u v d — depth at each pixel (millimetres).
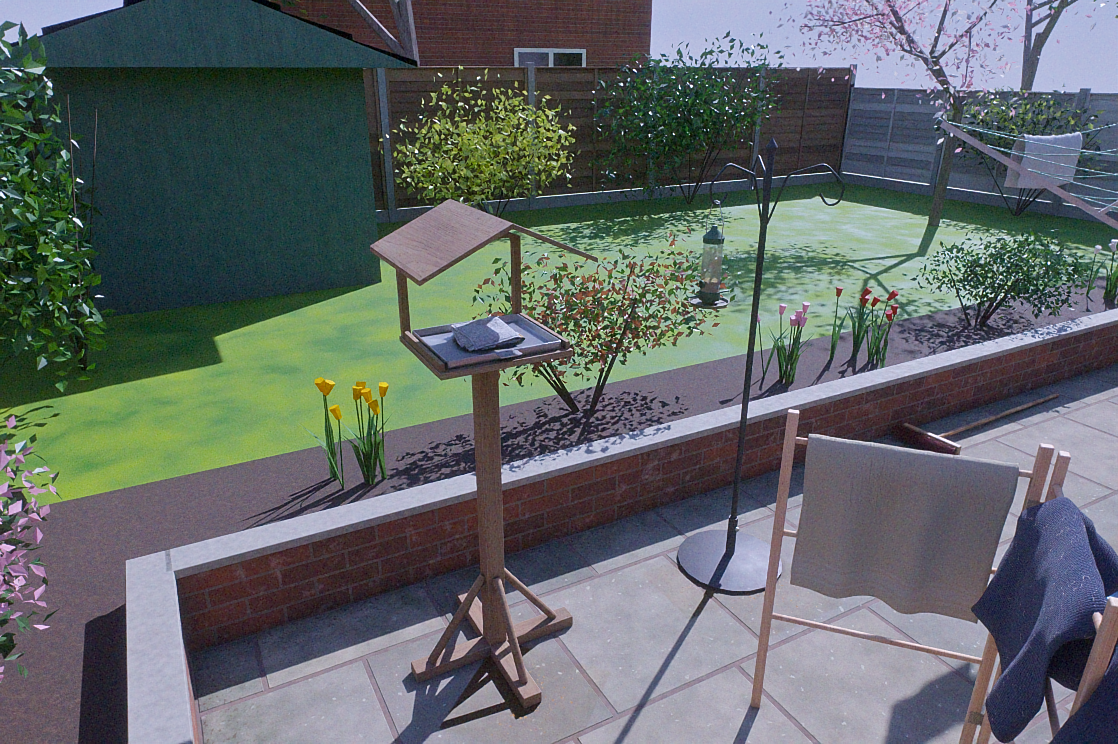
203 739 2159
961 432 3986
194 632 2456
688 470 3317
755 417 3393
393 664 2430
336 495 3014
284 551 2514
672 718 2228
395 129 9158
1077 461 3690
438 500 2728
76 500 2979
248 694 2314
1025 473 1764
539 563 2928
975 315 5223
